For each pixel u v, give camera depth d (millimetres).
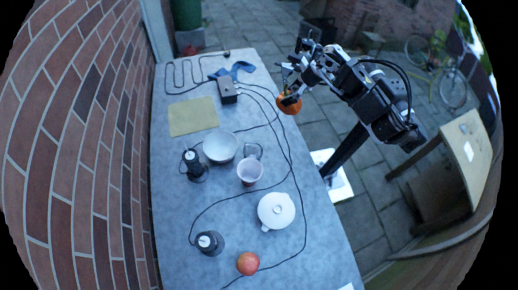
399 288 652
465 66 3178
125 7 730
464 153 859
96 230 360
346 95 442
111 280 332
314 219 699
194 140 876
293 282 568
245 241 649
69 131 339
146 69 1089
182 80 1109
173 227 660
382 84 521
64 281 172
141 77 974
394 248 1273
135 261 492
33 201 179
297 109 588
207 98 1023
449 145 897
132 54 848
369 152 1822
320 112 2089
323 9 2945
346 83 398
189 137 884
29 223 147
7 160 118
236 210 712
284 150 867
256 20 3412
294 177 790
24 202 151
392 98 492
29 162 190
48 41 231
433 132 2058
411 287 569
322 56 401
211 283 559
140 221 631
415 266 774
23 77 164
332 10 2848
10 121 133
